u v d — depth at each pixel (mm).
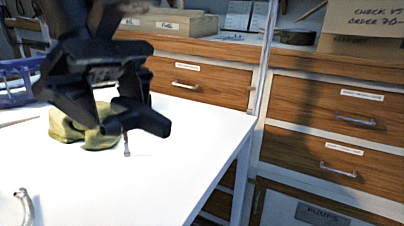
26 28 1366
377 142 823
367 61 729
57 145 633
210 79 1009
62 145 634
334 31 761
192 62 1020
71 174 535
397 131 785
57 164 564
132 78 321
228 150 643
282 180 1025
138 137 684
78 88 274
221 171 579
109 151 618
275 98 918
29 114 783
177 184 518
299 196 1016
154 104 899
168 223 430
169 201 475
